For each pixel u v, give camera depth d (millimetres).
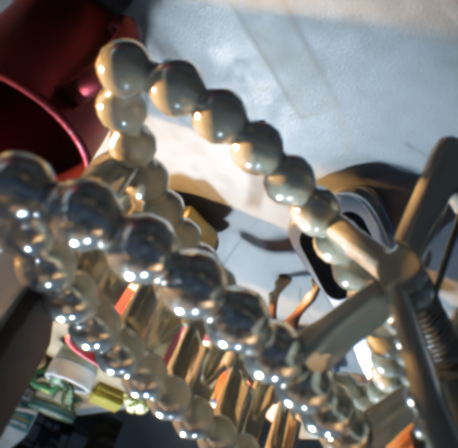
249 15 233
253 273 439
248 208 361
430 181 63
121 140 73
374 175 294
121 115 68
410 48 222
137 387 76
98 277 71
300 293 442
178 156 337
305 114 272
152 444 2447
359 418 67
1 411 61
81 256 73
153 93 64
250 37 243
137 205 405
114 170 76
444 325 62
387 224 289
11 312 61
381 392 104
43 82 215
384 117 257
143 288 87
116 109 68
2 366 56
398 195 301
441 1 201
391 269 59
